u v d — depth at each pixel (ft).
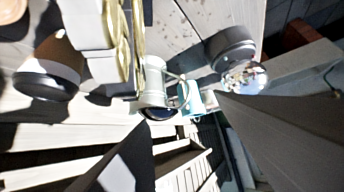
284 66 3.168
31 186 0.593
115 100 1.326
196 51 0.724
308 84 3.602
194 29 0.604
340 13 3.055
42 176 0.647
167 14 0.468
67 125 1.078
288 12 3.009
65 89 0.371
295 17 3.164
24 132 0.818
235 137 4.914
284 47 4.190
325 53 2.571
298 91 3.760
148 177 0.197
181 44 0.651
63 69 0.372
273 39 4.096
